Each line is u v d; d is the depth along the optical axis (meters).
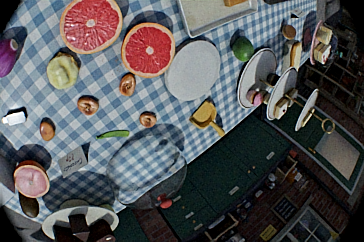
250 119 2.239
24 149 0.306
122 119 0.444
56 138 0.355
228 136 2.178
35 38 0.219
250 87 0.657
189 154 0.703
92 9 0.220
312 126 2.459
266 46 0.609
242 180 1.789
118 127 0.449
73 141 0.389
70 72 0.281
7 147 0.268
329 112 2.473
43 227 0.345
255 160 1.885
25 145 0.304
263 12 0.499
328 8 2.451
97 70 0.339
